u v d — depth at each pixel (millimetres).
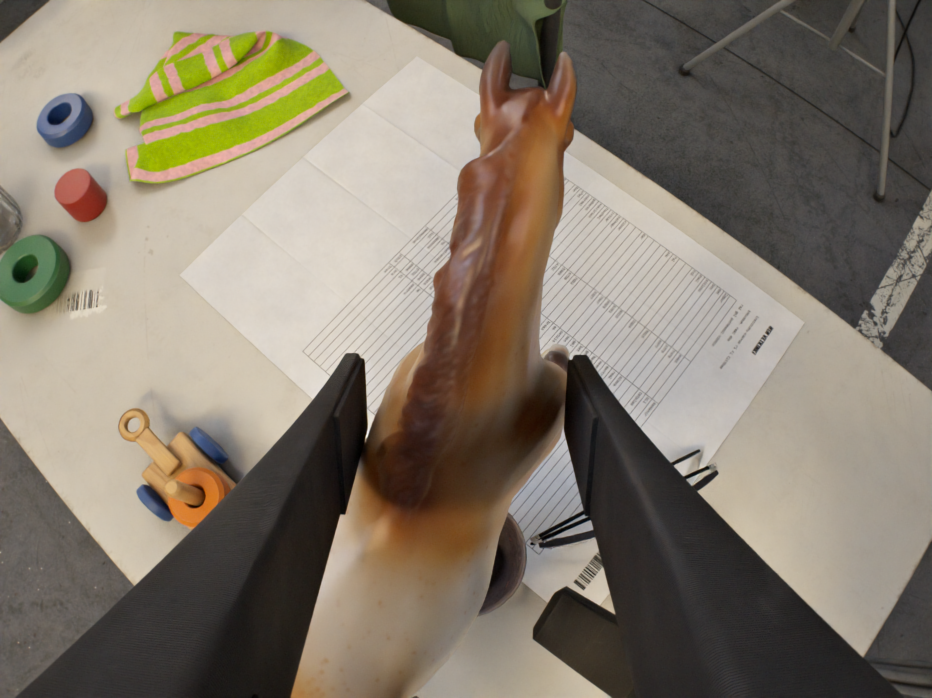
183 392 536
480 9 1032
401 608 144
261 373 539
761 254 1501
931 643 1196
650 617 87
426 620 147
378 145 609
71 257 582
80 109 614
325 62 646
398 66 641
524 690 455
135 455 519
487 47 1110
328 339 547
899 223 1523
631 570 99
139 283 570
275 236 580
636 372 530
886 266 1484
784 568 476
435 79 633
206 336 551
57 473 515
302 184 597
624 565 103
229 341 549
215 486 465
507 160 123
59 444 523
